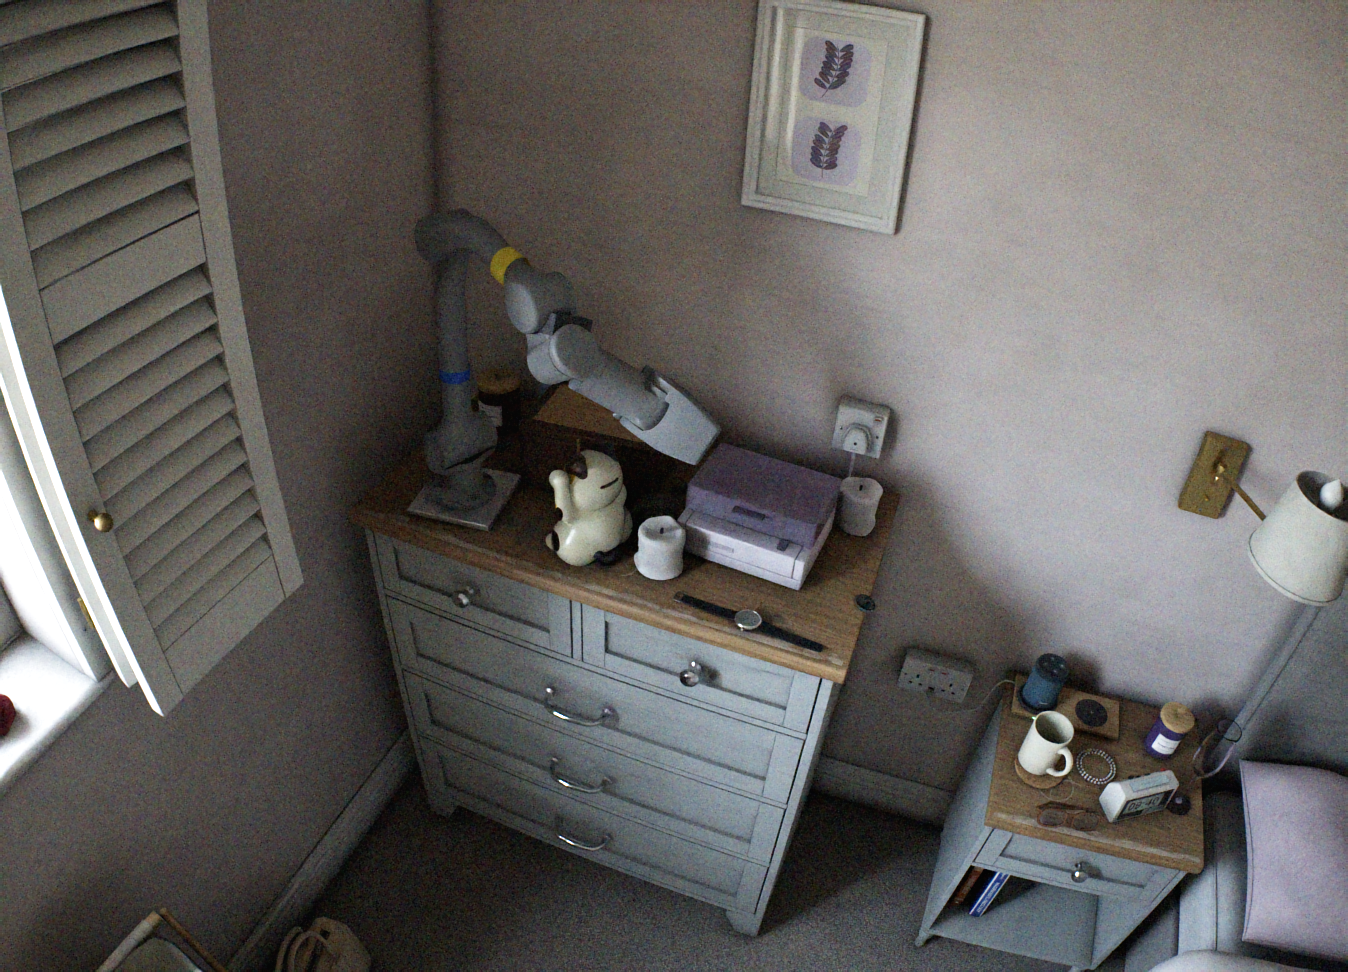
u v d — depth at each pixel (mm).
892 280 1365
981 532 1546
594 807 1667
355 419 1551
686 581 1337
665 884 1743
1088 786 1420
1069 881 1416
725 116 1319
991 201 1234
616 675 1412
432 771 1845
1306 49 907
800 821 2008
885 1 1130
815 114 1260
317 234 1311
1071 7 1030
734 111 1310
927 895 1834
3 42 545
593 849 1690
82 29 634
